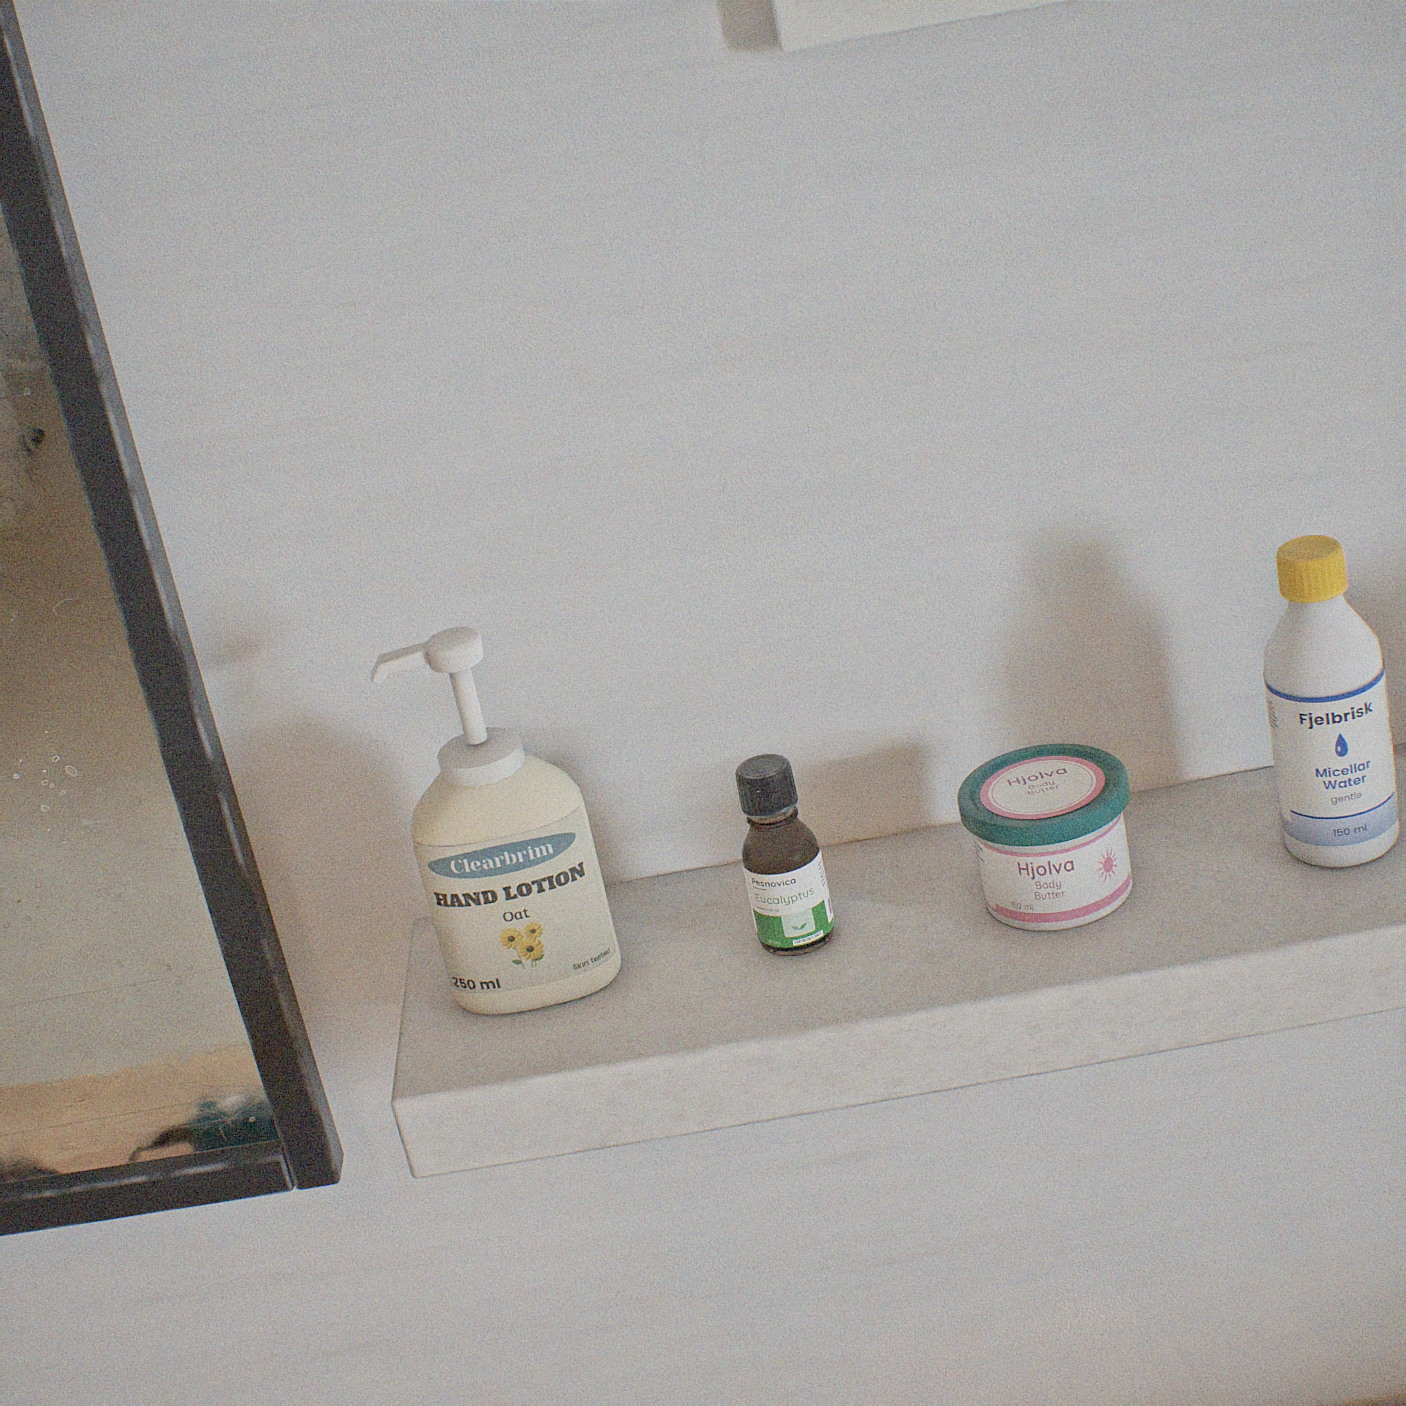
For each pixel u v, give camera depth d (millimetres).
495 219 1250
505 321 1269
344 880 1385
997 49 1222
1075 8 1215
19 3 1205
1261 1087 1443
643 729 1354
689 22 1215
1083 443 1298
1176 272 1265
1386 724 1259
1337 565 1229
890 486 1305
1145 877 1303
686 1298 1491
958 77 1227
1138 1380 1520
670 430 1292
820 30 1199
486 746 1265
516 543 1314
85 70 1218
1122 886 1284
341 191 1243
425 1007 1320
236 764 1358
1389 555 1323
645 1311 1494
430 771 1361
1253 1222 1478
